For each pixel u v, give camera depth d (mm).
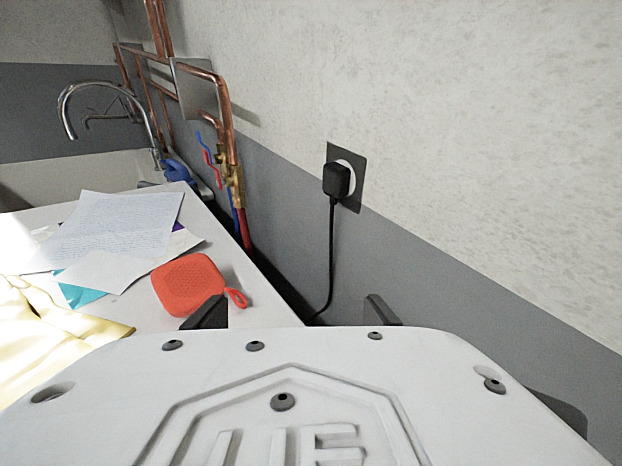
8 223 554
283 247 597
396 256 332
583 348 206
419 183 273
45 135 1443
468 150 226
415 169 271
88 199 637
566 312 208
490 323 261
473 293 265
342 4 276
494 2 182
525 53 178
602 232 177
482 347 277
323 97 343
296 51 355
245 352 60
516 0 173
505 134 202
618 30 146
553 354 225
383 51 257
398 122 269
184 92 578
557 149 181
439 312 307
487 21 188
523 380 253
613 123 158
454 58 212
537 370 240
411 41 234
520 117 191
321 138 372
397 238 321
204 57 602
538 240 207
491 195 223
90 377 51
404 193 292
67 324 370
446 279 285
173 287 390
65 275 448
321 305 541
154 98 1188
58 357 322
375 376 53
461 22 201
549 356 228
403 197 294
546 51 170
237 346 62
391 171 296
